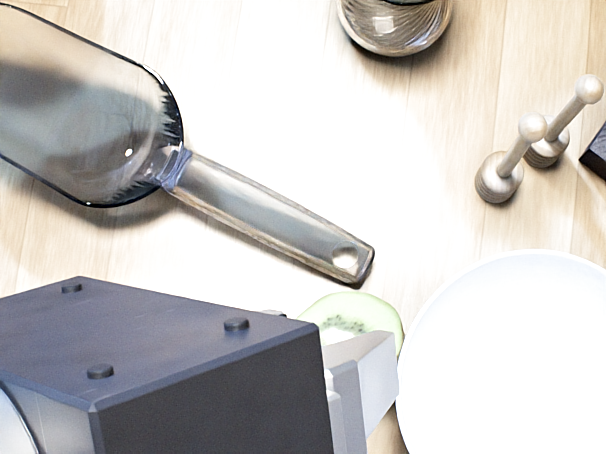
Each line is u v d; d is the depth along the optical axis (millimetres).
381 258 574
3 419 266
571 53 592
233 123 587
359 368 315
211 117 587
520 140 492
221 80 590
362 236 576
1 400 270
